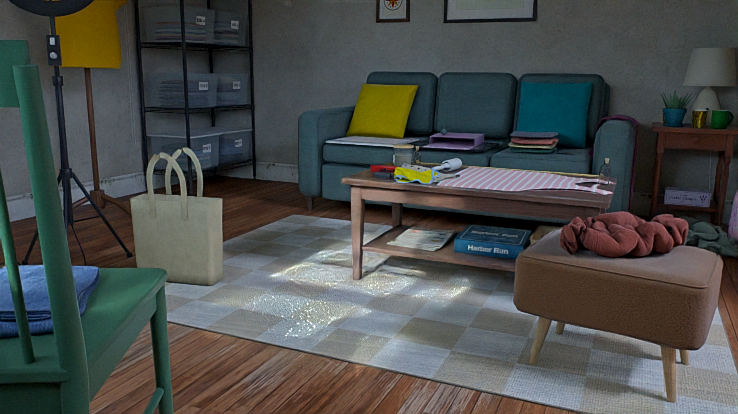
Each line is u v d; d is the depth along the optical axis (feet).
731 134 10.379
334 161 11.888
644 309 5.123
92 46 10.812
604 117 10.912
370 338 6.498
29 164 2.398
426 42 13.706
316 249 9.744
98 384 2.965
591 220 5.968
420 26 13.695
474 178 7.952
